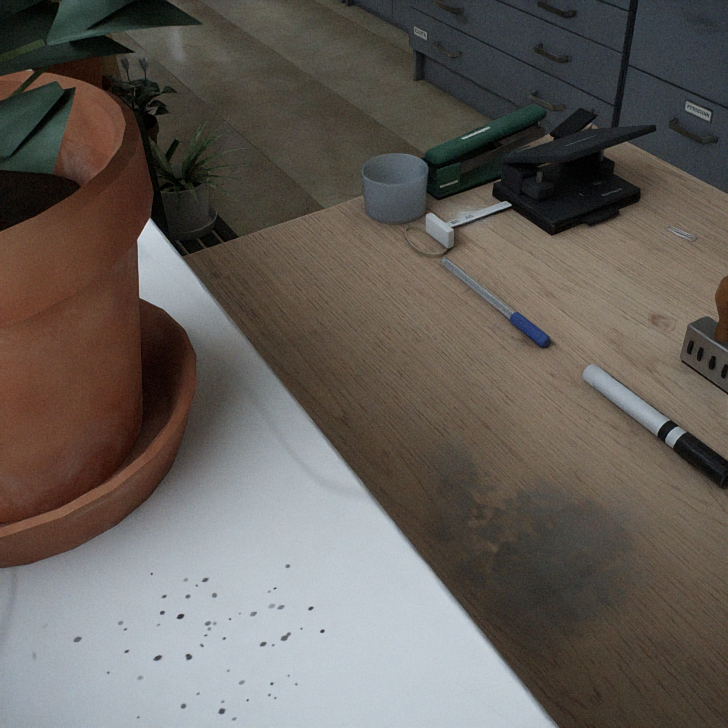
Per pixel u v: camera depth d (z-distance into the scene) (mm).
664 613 514
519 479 598
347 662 213
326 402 665
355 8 3566
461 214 870
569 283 773
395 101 2850
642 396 657
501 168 928
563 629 507
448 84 2857
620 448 617
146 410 278
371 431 639
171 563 237
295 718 202
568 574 536
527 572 540
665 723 463
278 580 232
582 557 547
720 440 619
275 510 250
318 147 2616
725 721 462
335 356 707
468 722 200
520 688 206
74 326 209
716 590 525
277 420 279
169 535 245
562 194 864
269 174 2497
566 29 2228
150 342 292
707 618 510
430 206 885
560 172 898
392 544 239
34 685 211
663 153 2087
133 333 242
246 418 280
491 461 612
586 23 2151
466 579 537
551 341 712
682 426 632
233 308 763
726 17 1800
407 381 680
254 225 2284
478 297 762
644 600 521
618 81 2132
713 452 587
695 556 544
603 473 600
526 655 496
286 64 3130
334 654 214
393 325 736
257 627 221
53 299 192
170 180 1620
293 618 223
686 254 801
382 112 2789
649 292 758
